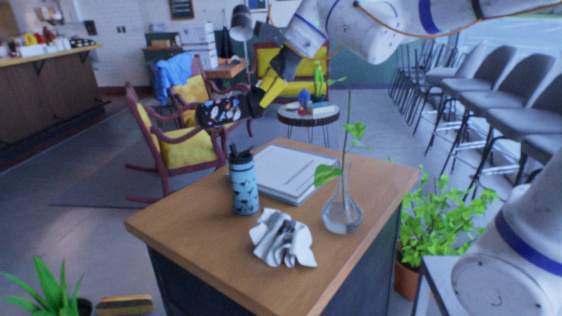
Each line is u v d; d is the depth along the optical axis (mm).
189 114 3539
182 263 795
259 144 3772
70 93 4645
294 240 716
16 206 2822
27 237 2412
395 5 720
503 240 555
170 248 809
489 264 563
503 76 2575
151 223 909
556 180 482
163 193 2597
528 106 2187
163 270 983
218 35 5855
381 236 1051
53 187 3103
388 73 5733
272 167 1106
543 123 1848
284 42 780
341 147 3599
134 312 1739
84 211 2691
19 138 3894
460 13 646
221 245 809
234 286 687
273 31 743
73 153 3851
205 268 740
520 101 2241
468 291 612
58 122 4447
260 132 4132
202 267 743
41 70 4177
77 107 4777
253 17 5639
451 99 2944
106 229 2448
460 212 1429
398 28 660
